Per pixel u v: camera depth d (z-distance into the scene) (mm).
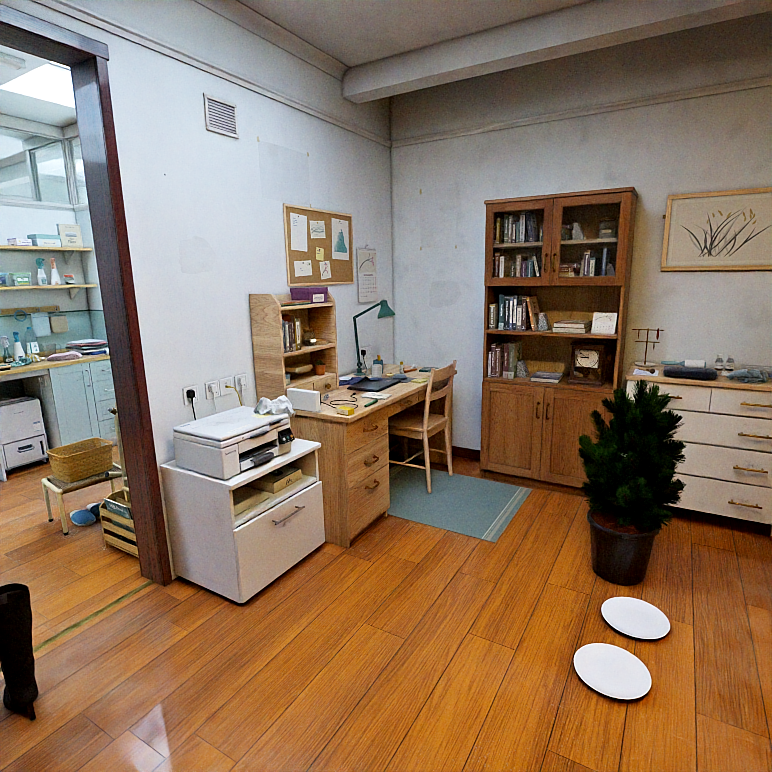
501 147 3325
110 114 1917
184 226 2267
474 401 3794
